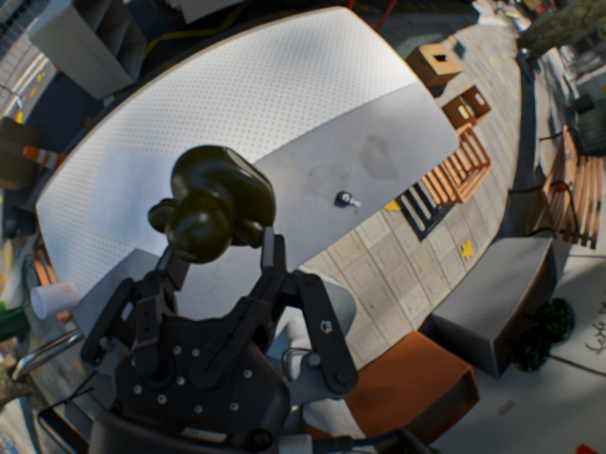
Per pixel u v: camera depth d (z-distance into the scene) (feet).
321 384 0.228
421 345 3.397
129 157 1.292
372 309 3.984
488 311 2.867
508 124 4.965
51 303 0.819
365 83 1.554
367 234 4.032
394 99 1.590
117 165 1.274
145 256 1.292
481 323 2.780
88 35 1.584
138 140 1.307
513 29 6.427
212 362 0.209
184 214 0.349
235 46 1.435
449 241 4.285
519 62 5.771
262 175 0.526
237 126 1.410
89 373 2.997
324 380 0.229
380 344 3.971
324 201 1.467
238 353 0.232
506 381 2.347
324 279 3.005
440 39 4.772
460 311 3.431
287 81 1.471
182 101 1.364
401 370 3.147
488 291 3.259
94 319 1.183
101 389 3.010
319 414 0.920
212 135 1.385
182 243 0.345
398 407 2.428
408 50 4.494
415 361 3.133
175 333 0.261
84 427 1.593
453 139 1.654
